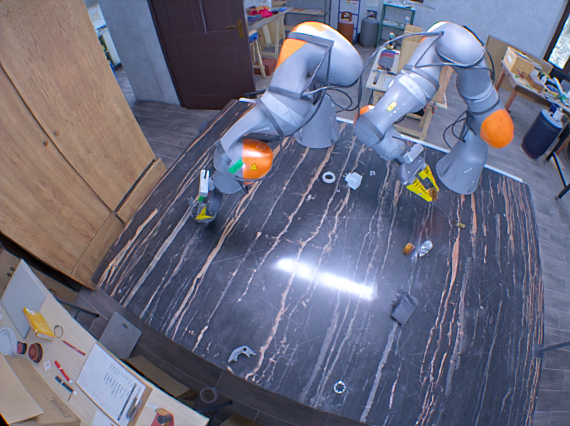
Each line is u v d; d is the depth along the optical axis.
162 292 0.857
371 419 0.613
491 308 0.782
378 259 0.926
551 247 1.736
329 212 1.047
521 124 2.821
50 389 0.597
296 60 0.602
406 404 0.630
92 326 1.462
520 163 2.354
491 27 2.854
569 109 1.963
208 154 1.253
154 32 2.136
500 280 0.842
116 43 2.376
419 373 0.685
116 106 1.428
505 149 2.480
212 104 2.767
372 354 0.736
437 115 2.782
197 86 2.578
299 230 1.003
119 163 1.613
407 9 3.035
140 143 1.764
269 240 0.980
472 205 1.053
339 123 1.370
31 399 0.419
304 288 0.873
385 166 1.187
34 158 0.961
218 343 0.763
